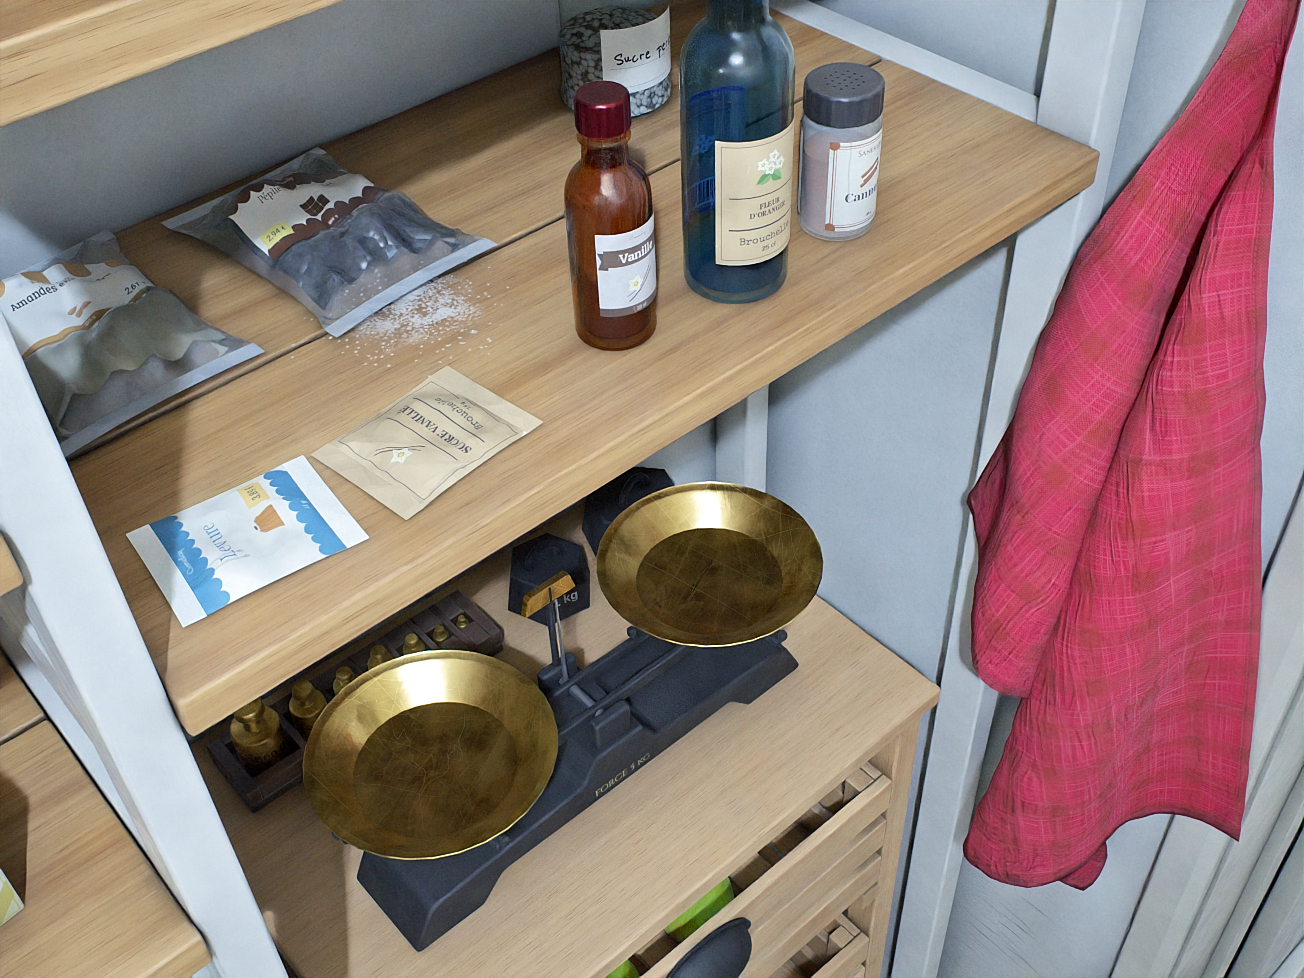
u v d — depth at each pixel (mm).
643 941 984
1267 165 779
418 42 927
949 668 1263
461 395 715
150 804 609
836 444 1324
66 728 761
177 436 702
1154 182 822
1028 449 950
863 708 1109
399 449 681
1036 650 1041
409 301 779
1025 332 993
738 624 1020
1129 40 838
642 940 982
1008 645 1030
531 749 935
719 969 1073
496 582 1224
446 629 1159
